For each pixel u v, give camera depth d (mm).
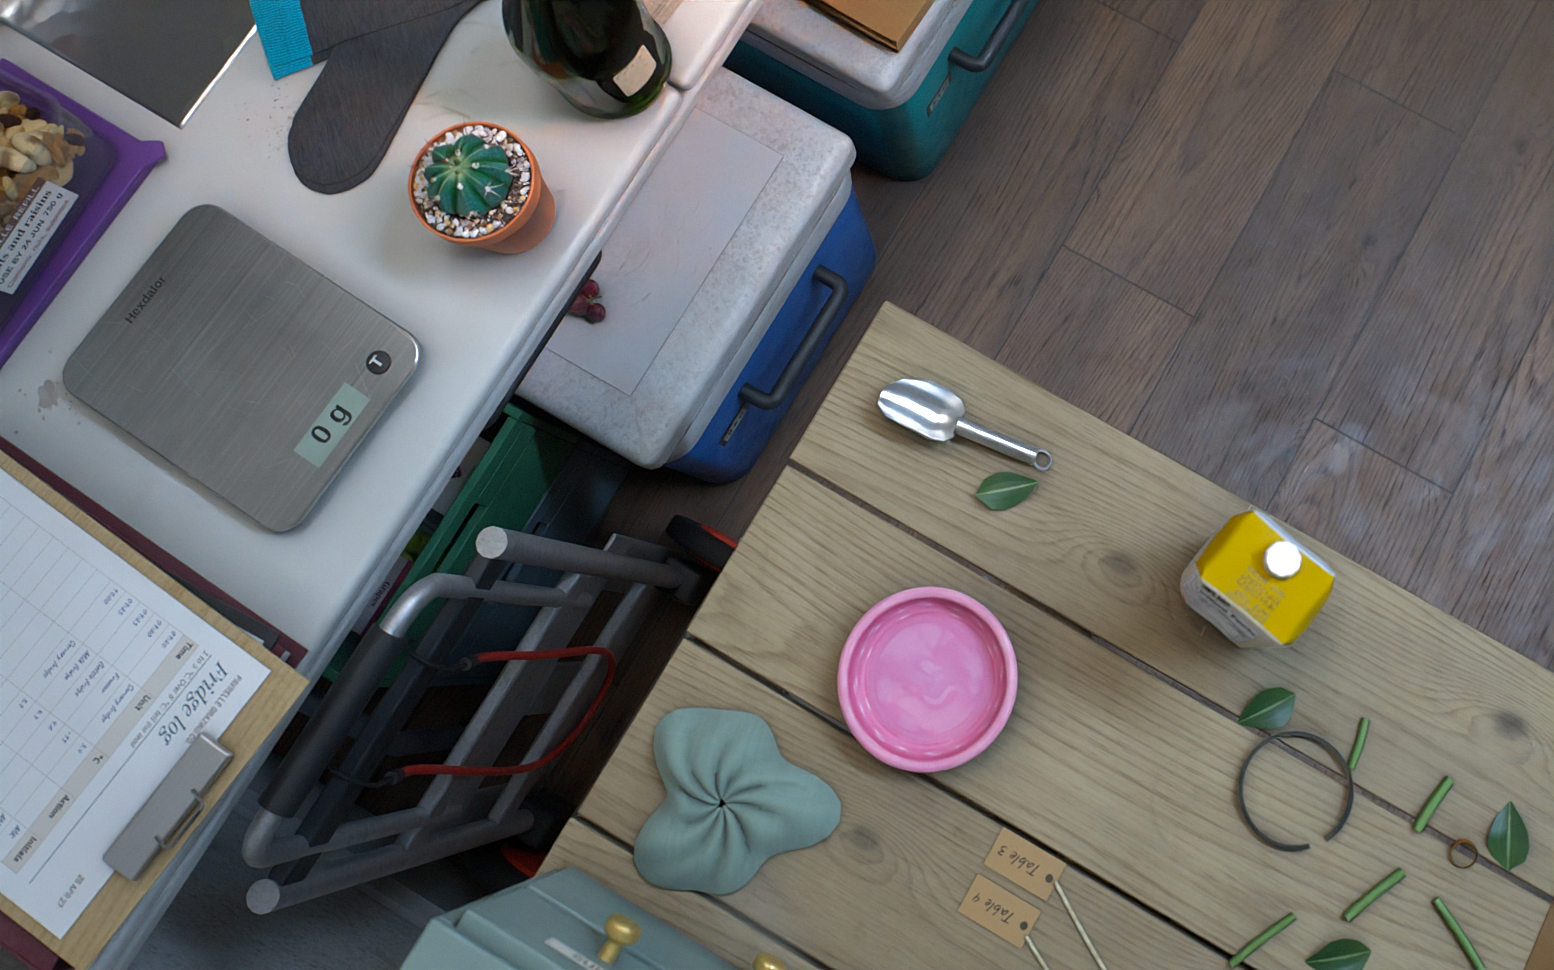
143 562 1085
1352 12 2028
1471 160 1984
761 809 1053
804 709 1092
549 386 1500
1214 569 925
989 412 1139
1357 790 1809
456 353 1166
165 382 1142
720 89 1570
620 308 1517
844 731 1094
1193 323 1933
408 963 856
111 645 1071
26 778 1051
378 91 1208
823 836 1064
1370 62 2013
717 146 1555
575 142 1205
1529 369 1923
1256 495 1885
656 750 1078
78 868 1040
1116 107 1996
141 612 1077
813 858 1068
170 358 1146
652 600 1804
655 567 1639
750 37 1654
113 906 1036
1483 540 1875
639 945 974
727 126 1560
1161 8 2028
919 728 1080
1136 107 1997
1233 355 1924
